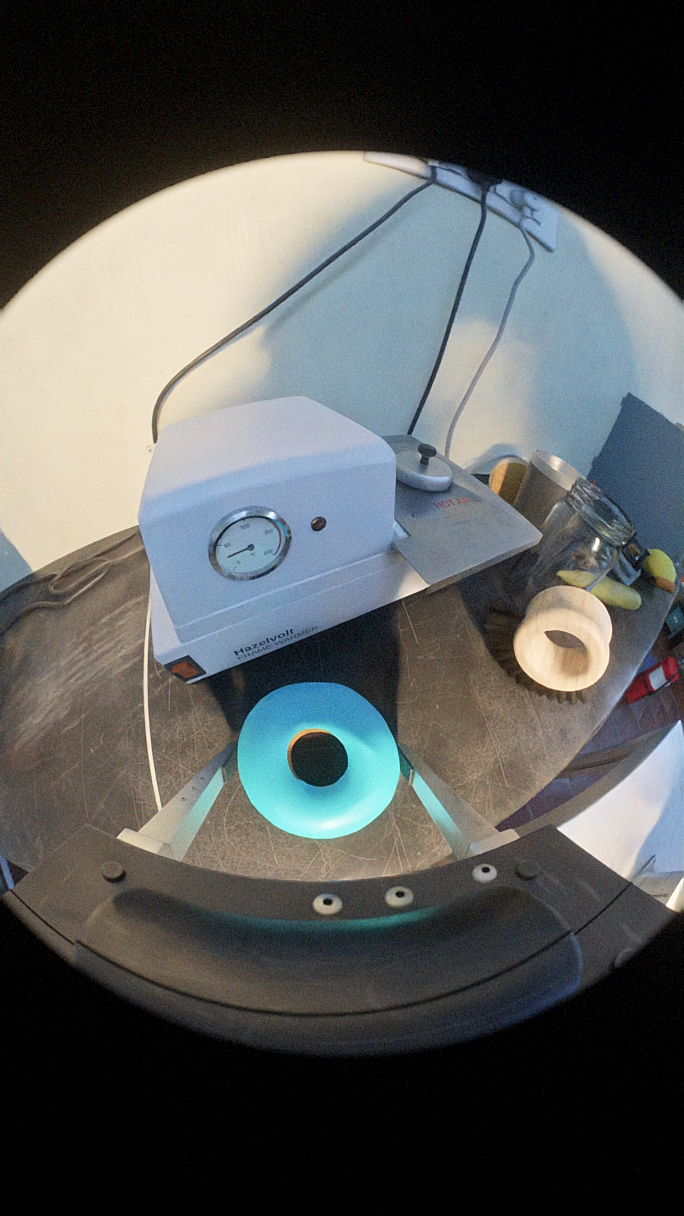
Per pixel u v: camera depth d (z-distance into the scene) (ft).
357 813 0.362
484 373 0.819
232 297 0.385
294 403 0.463
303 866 0.368
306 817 0.350
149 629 0.647
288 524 0.354
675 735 0.459
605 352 0.592
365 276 0.416
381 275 0.415
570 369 0.766
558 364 0.749
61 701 0.466
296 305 0.477
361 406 0.879
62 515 0.667
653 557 0.941
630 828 0.306
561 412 1.045
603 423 1.137
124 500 0.800
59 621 0.612
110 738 0.454
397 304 0.527
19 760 0.297
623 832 0.309
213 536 0.295
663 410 0.925
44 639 0.560
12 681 0.431
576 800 0.511
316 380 0.741
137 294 0.222
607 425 1.156
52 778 0.326
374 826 0.431
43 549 0.700
